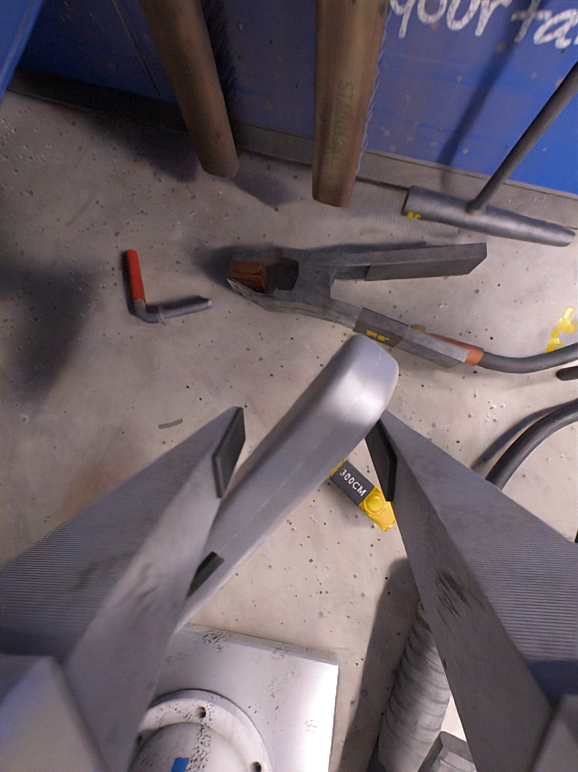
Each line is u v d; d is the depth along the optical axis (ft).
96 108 1.041
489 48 0.627
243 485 0.288
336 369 0.269
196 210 1.009
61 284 1.033
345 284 0.934
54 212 1.063
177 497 0.194
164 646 0.175
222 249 0.986
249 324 0.952
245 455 0.914
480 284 0.893
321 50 0.517
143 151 1.051
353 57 0.509
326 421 0.261
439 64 0.678
